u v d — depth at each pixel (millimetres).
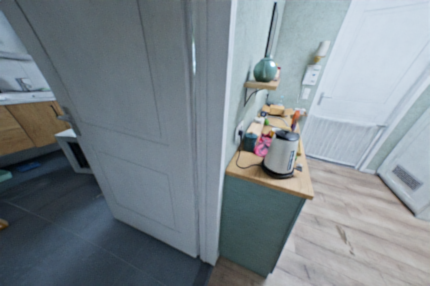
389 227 1595
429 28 1708
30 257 1203
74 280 1086
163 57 552
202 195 835
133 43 574
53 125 1947
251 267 1144
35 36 741
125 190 1135
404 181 1883
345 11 1755
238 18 509
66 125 2054
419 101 1871
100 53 652
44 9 656
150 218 1202
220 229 1077
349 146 2346
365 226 1575
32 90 2068
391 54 1849
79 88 802
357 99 2123
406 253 1398
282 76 2225
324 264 1245
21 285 1081
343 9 1754
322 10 1809
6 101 1628
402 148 2010
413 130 1940
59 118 881
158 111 682
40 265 1160
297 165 863
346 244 1398
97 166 1120
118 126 835
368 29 1824
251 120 1399
